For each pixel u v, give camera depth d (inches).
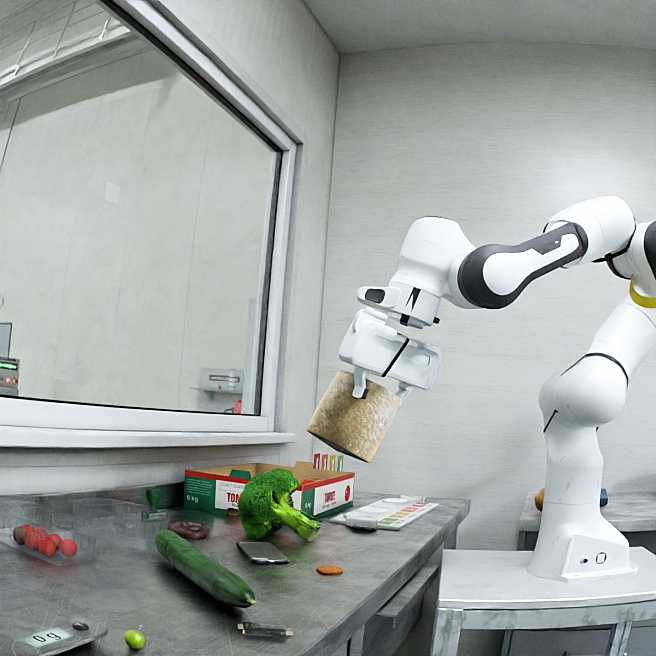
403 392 40.93
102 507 44.93
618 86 81.33
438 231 38.56
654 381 74.78
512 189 85.35
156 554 36.18
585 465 38.90
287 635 24.32
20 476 37.19
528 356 81.49
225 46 62.15
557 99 84.59
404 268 39.01
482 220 86.27
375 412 38.86
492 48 89.26
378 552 42.86
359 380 38.22
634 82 80.42
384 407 39.16
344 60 97.89
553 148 83.96
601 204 40.37
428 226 38.70
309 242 87.28
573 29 80.65
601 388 36.72
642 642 50.00
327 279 92.96
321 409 39.33
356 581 34.49
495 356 83.05
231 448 66.71
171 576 31.67
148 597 27.15
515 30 84.57
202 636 22.94
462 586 37.11
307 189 86.12
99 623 20.57
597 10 73.67
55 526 38.61
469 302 37.96
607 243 40.19
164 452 54.60
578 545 37.65
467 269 36.13
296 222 82.69
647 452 73.69
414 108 92.27
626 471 74.37
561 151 83.49
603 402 36.58
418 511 61.39
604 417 36.90
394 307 38.54
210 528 46.94
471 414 83.03
